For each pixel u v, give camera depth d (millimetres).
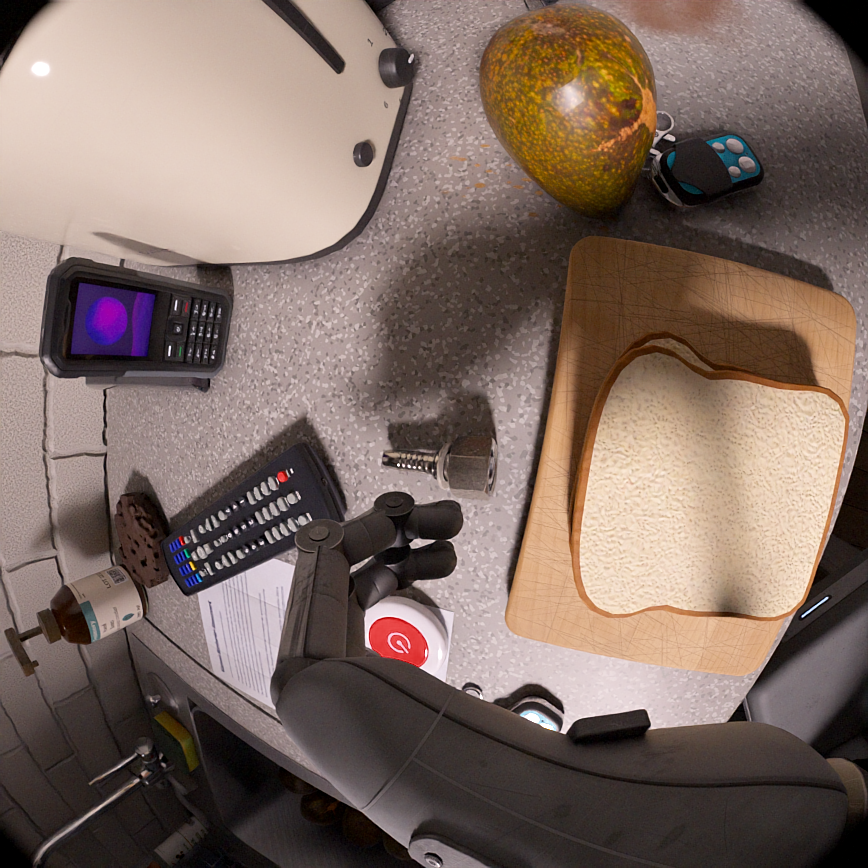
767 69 103
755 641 135
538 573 173
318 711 59
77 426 312
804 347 117
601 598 139
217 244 175
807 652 208
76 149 70
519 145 118
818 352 115
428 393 201
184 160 98
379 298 205
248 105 97
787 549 109
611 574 136
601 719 51
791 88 100
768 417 109
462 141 177
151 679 366
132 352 179
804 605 246
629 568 134
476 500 198
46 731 262
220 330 236
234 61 81
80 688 325
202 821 429
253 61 87
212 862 595
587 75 84
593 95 89
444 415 199
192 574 271
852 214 104
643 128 100
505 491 192
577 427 160
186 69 71
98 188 95
